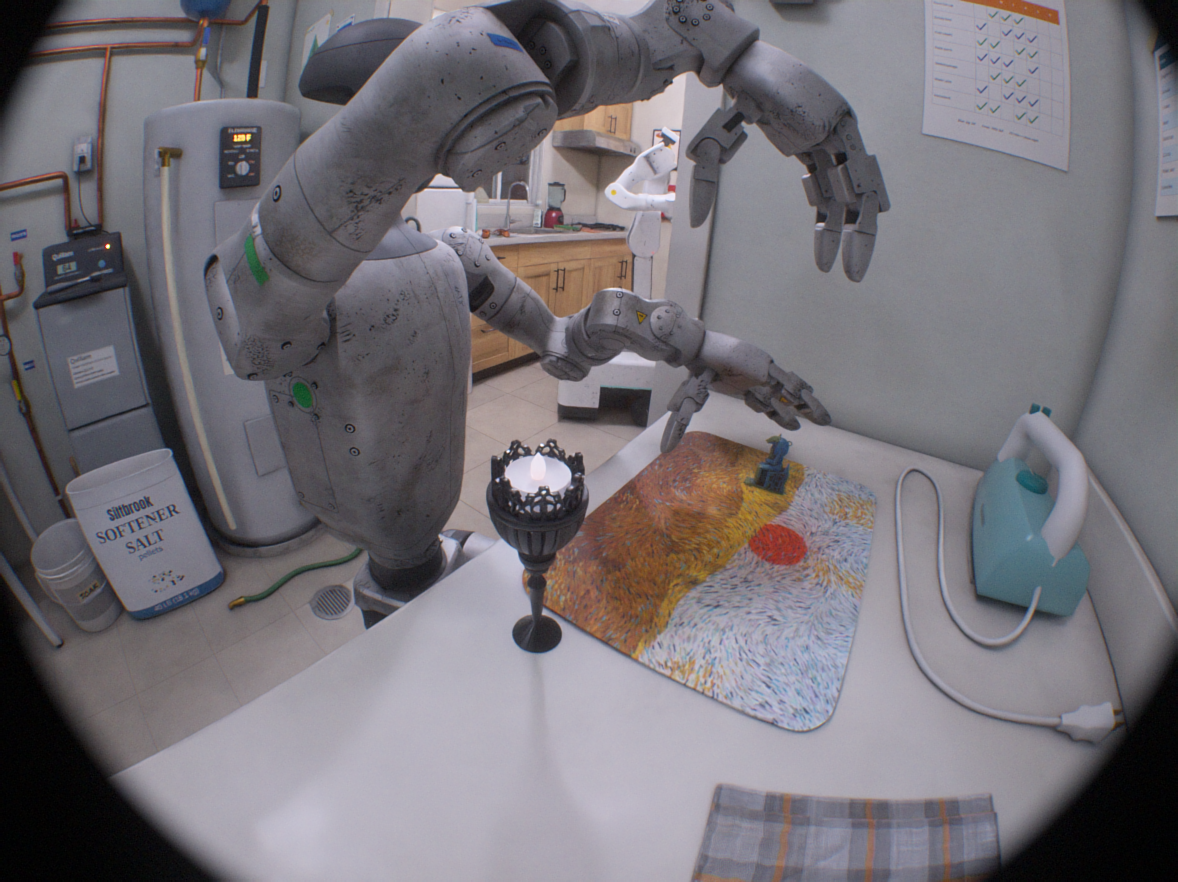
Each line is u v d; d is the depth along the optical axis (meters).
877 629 0.276
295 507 1.332
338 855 0.108
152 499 0.844
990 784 0.129
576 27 0.186
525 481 0.226
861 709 0.212
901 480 0.472
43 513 0.784
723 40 0.230
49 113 0.593
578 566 0.341
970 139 0.420
